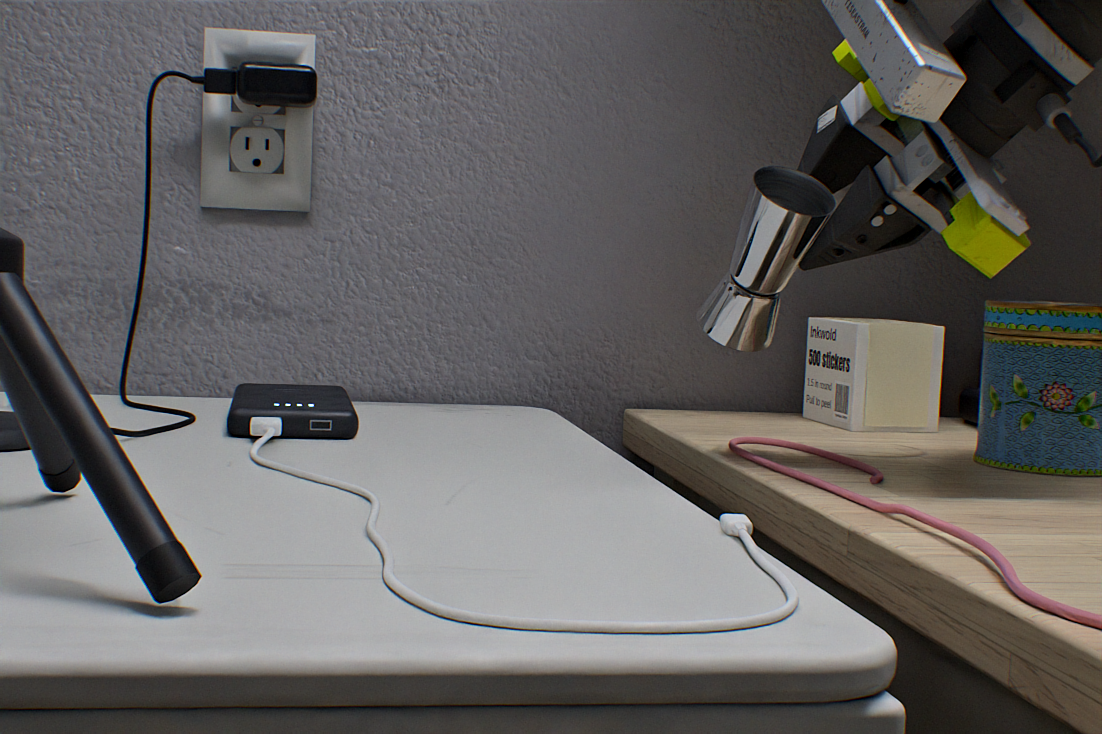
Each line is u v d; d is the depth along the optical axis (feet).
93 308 3.034
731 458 2.454
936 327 2.963
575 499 1.968
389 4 3.081
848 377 2.957
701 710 1.232
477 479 2.104
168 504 1.796
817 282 3.292
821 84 3.253
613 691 1.201
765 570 1.549
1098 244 3.398
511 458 2.336
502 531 1.718
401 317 3.143
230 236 3.068
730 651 1.232
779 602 1.418
